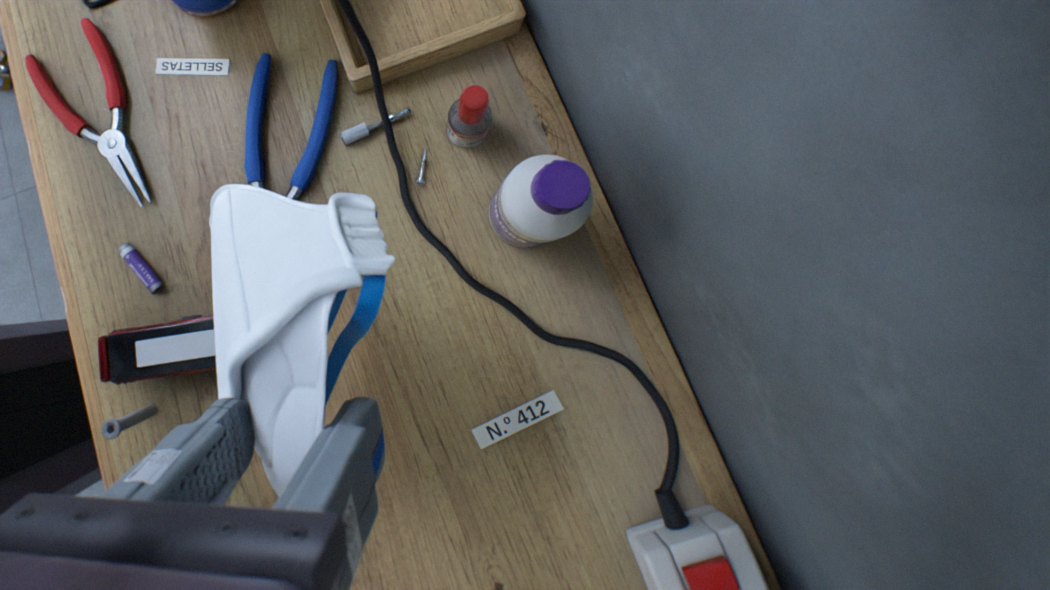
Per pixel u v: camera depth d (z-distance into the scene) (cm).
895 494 22.0
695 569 32.2
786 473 29.6
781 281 24.2
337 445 18.4
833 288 21.3
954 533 19.8
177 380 42.2
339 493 16.4
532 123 41.8
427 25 43.5
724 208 26.4
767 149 22.1
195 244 43.8
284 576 12.0
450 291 40.5
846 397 22.8
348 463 17.5
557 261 39.9
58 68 48.2
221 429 21.3
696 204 28.7
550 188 29.0
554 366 38.7
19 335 77.1
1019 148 13.4
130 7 48.2
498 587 37.0
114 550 13.5
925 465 19.9
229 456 22.0
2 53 146.7
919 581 22.5
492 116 42.3
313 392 20.3
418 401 39.6
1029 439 15.8
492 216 38.8
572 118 41.5
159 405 42.1
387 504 38.7
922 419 19.3
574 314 39.1
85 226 45.4
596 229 39.9
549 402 38.3
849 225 19.4
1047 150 12.9
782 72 19.9
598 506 36.9
